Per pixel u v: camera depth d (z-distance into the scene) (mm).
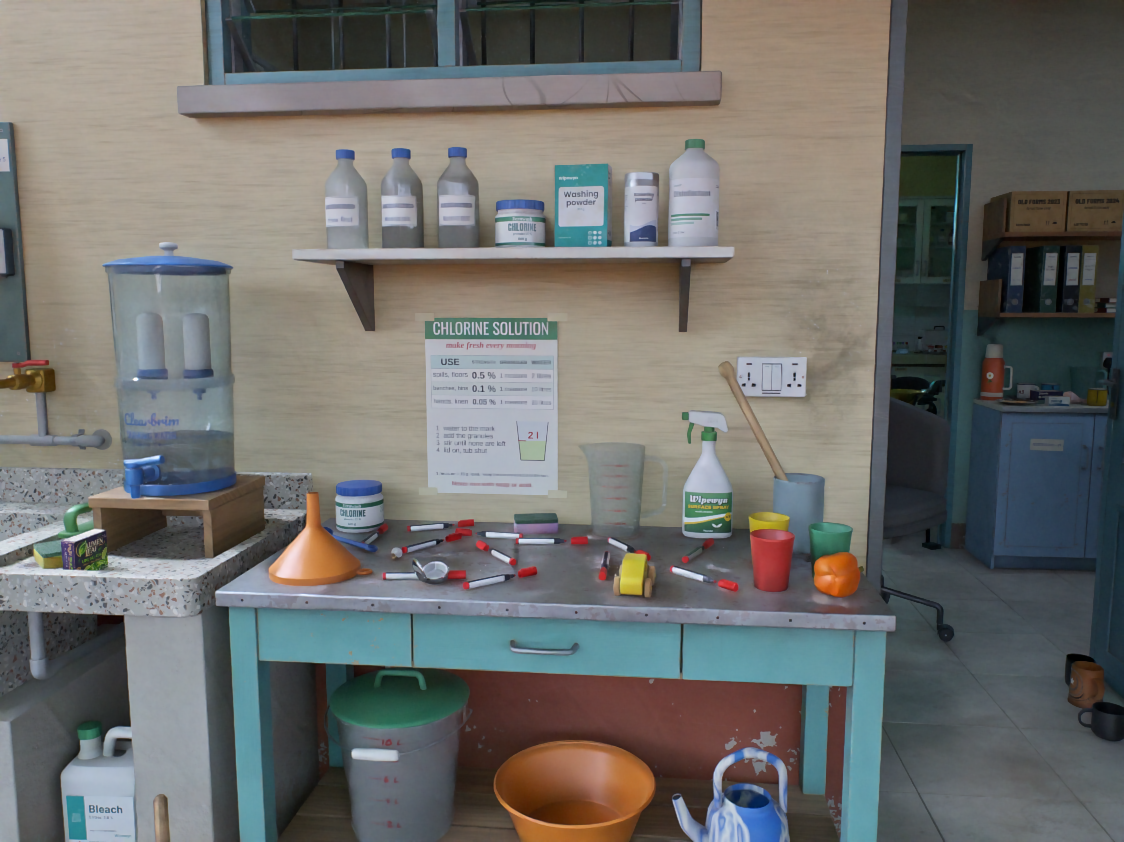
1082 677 2787
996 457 4222
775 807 1679
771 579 1511
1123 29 4260
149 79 1977
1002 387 4417
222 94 1913
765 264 1884
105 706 1930
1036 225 4155
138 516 1867
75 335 2072
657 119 1871
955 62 4359
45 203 2040
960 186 4472
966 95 4372
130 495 1742
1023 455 4177
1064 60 4305
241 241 2001
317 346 2012
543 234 1803
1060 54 4304
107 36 1976
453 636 1524
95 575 1546
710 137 1863
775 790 1957
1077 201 4125
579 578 1594
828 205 1855
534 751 1916
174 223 2013
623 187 1895
